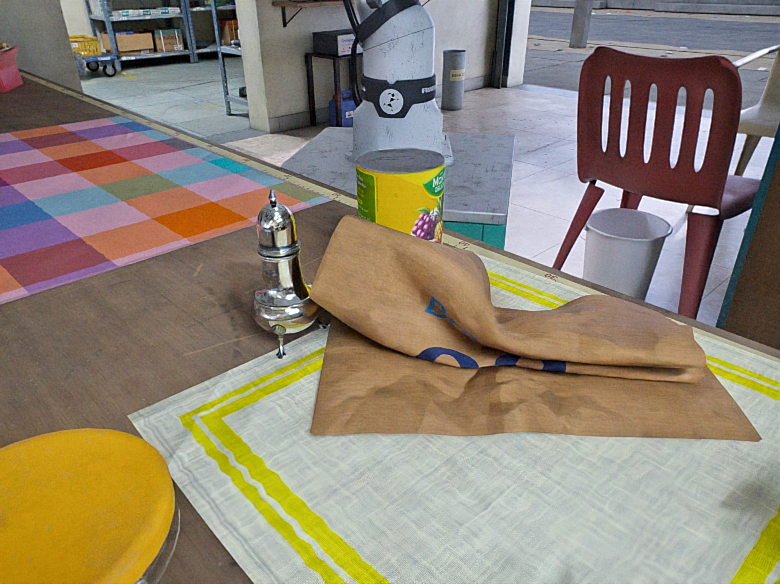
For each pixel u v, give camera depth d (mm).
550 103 4907
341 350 430
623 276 1997
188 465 339
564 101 4967
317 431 358
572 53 7378
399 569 281
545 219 2750
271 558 287
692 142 1575
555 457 343
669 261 2364
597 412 368
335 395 382
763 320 1554
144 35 6427
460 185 910
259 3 3752
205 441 356
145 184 761
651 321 424
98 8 6232
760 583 276
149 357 433
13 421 375
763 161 3477
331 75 4311
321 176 951
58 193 731
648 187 1729
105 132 984
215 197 719
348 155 1019
